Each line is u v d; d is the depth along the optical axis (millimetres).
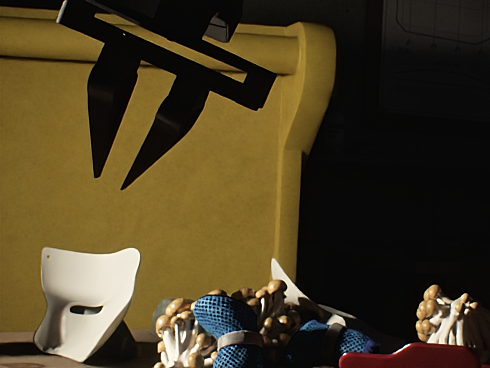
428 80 3947
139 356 1158
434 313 1090
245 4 3626
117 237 2030
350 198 3826
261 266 2095
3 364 1096
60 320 1189
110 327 1103
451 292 3043
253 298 1191
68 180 2007
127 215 2033
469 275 3045
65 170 2005
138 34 1908
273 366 1157
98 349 1113
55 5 3335
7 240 1985
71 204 2009
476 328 1089
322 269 3314
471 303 1068
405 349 854
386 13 3860
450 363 847
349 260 3296
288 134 2043
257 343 992
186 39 724
